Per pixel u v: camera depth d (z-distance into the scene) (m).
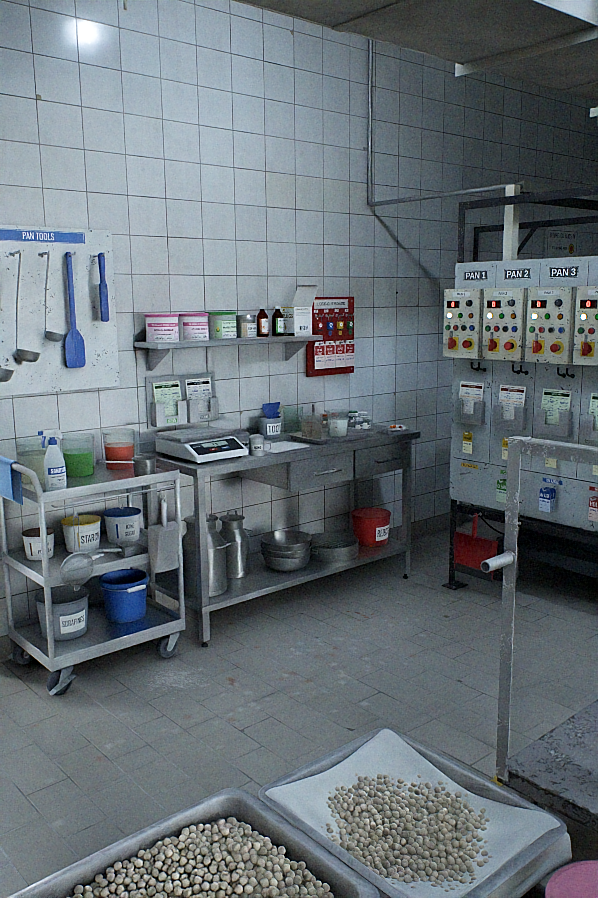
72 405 3.611
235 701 3.184
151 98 3.657
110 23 3.486
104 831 2.419
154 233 3.758
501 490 3.990
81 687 3.315
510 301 3.728
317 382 4.552
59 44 3.357
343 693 3.239
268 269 4.218
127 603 3.553
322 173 4.366
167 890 1.490
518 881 1.702
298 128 4.219
